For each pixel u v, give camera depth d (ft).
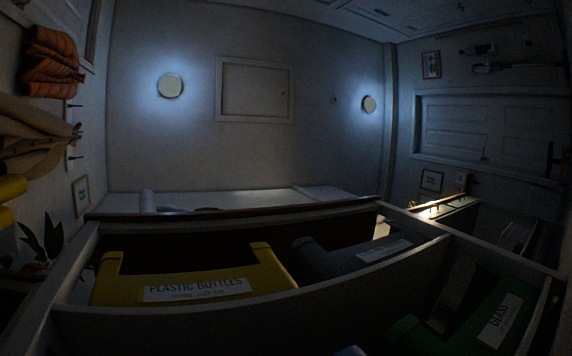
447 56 6.181
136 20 6.571
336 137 8.925
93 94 5.533
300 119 8.421
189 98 7.387
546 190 2.609
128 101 6.934
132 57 6.749
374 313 1.448
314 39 8.127
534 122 3.252
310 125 8.557
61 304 0.908
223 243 2.380
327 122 8.727
